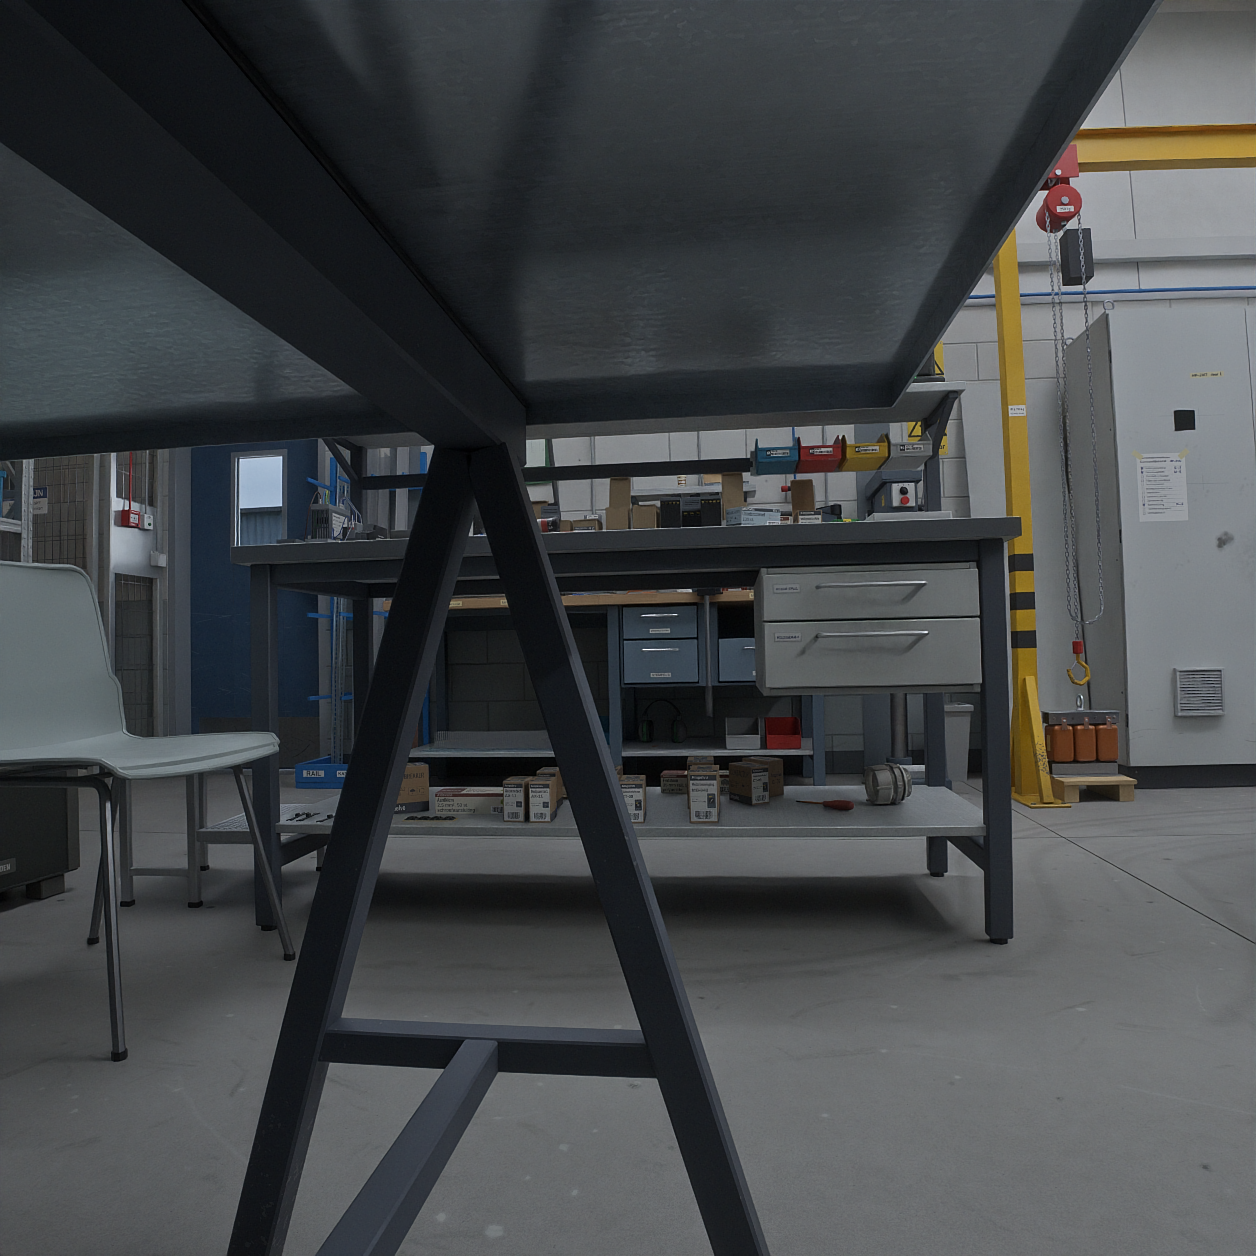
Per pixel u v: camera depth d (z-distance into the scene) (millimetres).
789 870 2411
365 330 461
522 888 2281
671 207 463
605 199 453
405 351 503
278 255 370
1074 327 4217
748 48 336
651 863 2533
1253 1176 918
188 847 2121
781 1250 848
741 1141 1055
